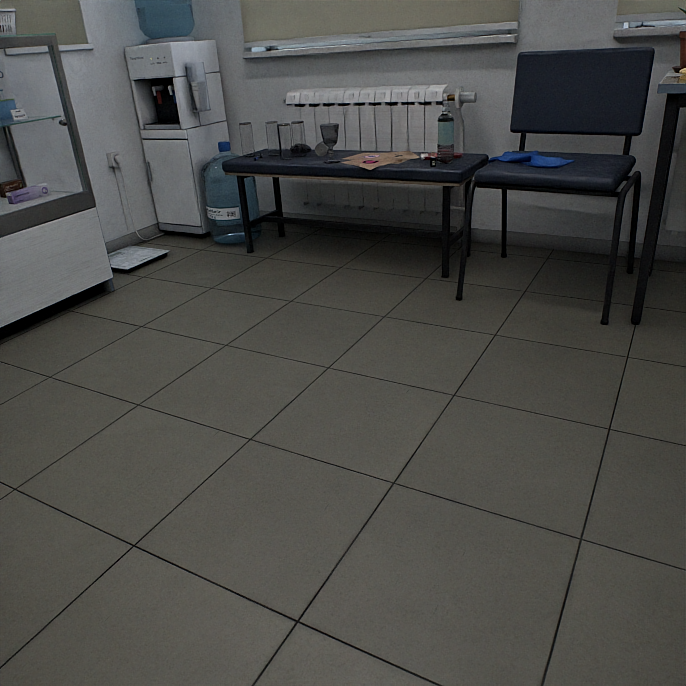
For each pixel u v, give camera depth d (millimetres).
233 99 3145
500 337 1926
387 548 1161
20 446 1551
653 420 1471
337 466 1397
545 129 2202
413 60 2605
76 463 1471
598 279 2308
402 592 1065
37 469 1458
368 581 1093
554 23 2281
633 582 1048
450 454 1408
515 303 2156
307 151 2749
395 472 1363
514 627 986
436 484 1318
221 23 2986
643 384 1621
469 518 1218
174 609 1063
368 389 1694
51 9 2519
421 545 1162
